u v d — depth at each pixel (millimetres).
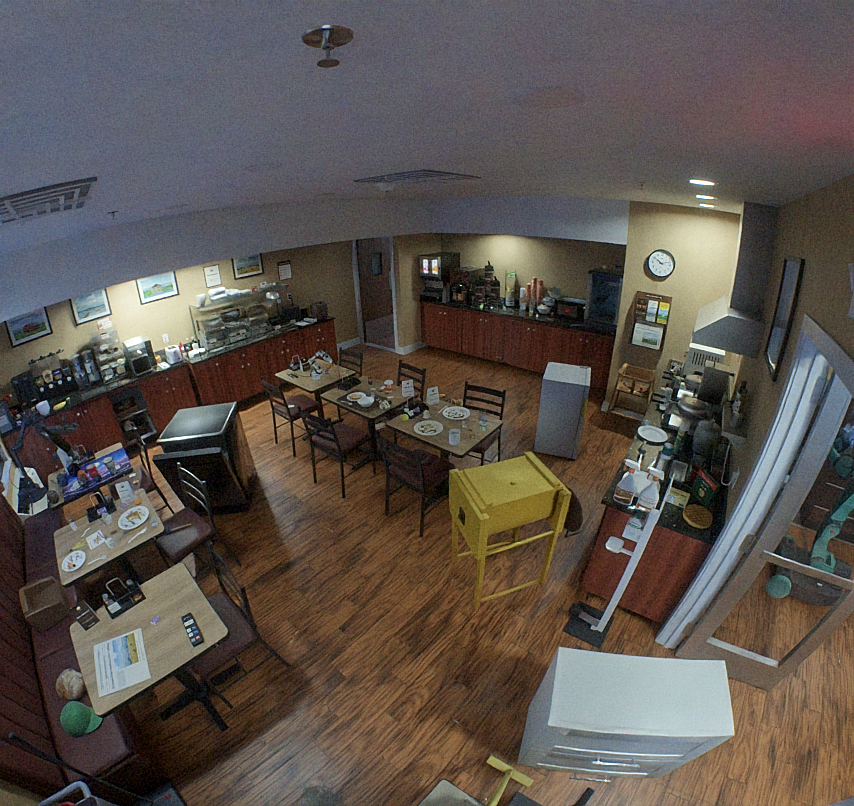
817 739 976
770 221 1791
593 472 3559
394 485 3536
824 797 686
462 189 3421
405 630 2189
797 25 184
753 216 1858
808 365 1033
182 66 380
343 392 3673
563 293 5558
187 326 4750
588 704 1098
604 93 596
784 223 1524
